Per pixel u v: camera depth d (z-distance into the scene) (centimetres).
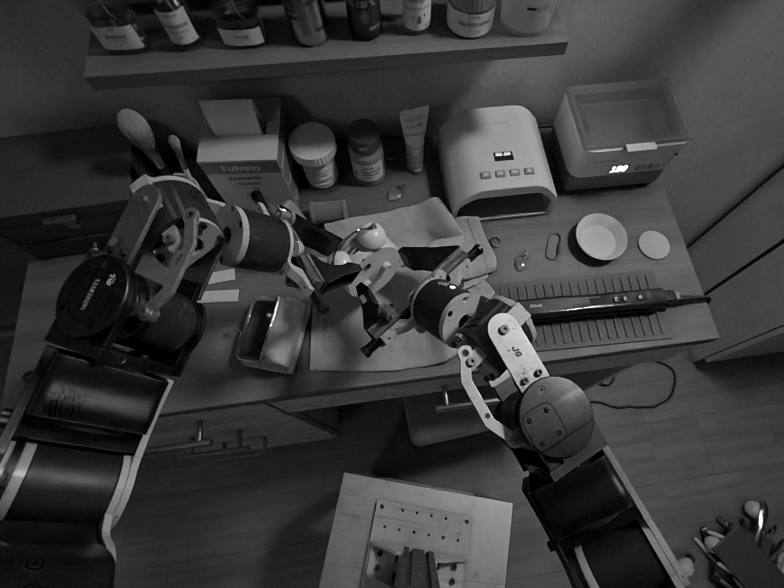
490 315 34.9
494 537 81.3
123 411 29.7
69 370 27.6
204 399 59.7
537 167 64.9
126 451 31.5
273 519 124.0
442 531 80.4
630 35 64.8
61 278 65.0
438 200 69.2
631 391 140.1
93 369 28.5
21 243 61.7
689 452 134.2
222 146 59.6
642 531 32.0
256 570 119.6
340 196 71.5
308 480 127.8
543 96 73.4
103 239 64.0
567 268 68.4
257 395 60.1
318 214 66.6
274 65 49.1
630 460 132.8
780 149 97.6
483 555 80.2
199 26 50.3
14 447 27.1
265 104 62.4
